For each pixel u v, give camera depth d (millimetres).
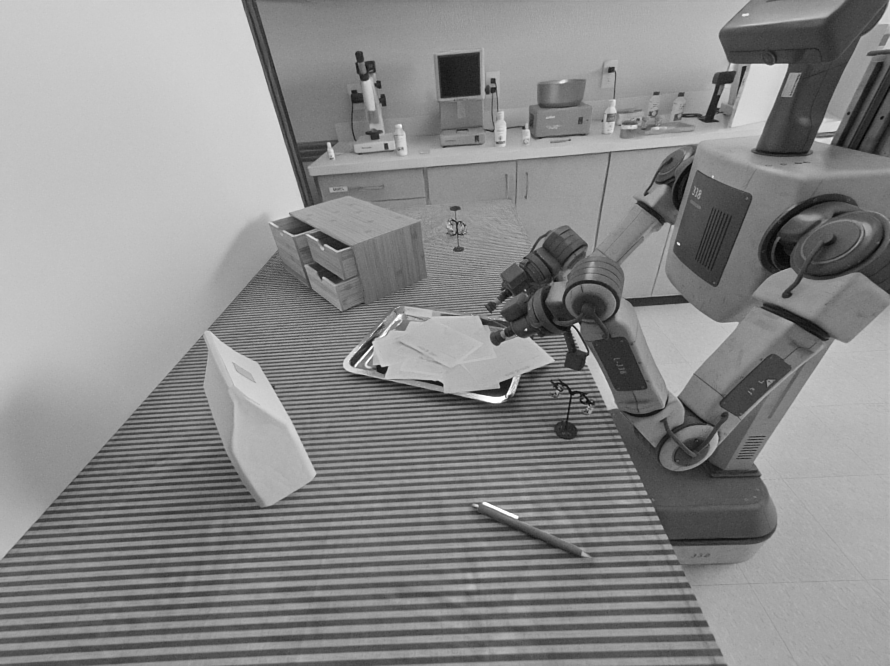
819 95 579
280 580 412
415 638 362
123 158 652
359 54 1576
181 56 812
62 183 550
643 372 511
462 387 605
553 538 417
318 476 512
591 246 1888
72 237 558
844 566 1082
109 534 469
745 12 580
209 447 567
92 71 609
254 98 1101
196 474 530
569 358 537
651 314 2123
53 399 519
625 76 1977
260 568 423
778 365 538
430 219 1304
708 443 563
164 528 470
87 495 516
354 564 419
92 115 603
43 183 525
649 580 387
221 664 358
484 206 1374
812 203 548
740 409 567
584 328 497
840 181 530
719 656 338
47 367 514
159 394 671
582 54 1919
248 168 1042
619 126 1870
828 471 1310
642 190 917
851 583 1049
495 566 407
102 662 367
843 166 549
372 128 1868
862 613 996
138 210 675
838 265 482
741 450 982
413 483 494
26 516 481
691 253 752
